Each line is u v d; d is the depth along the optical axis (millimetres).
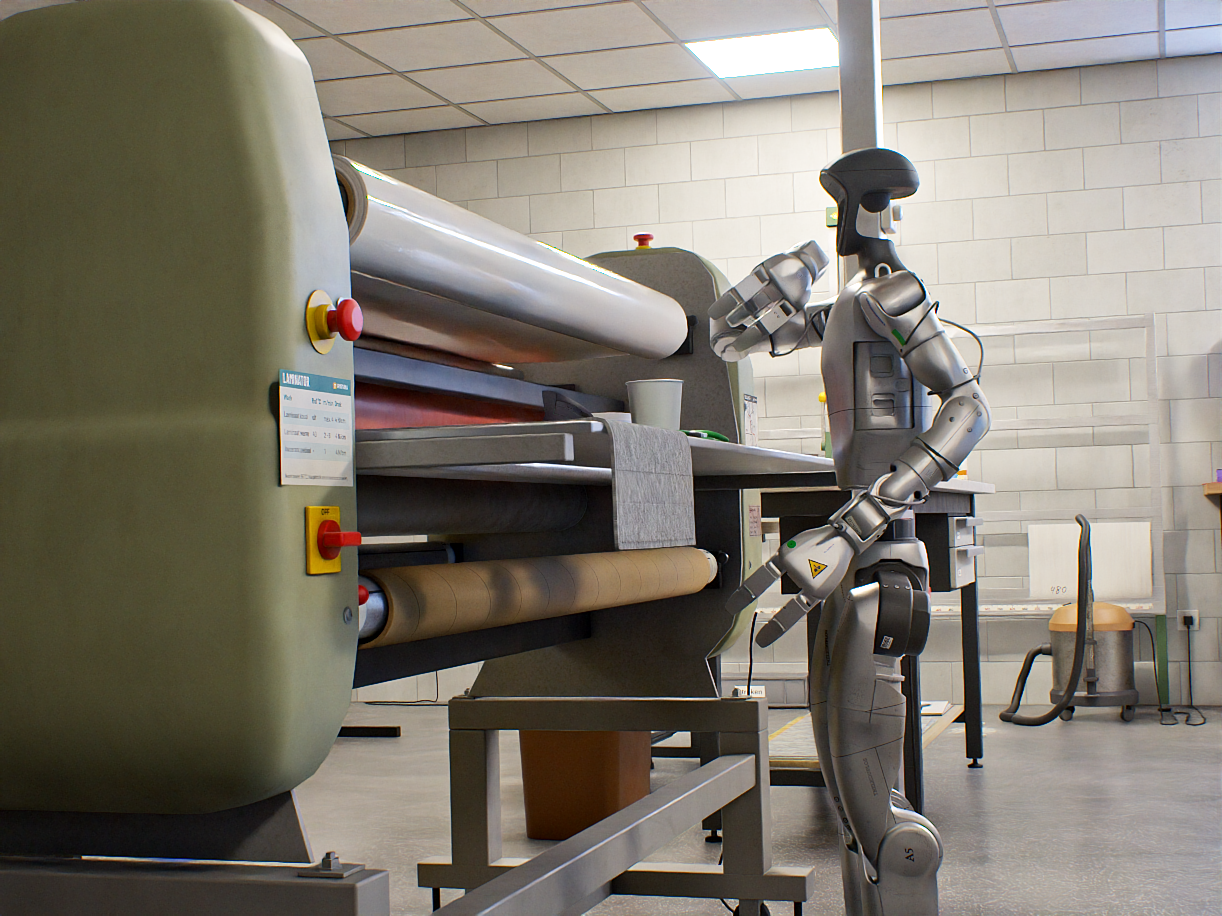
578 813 4542
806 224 7887
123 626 1669
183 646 1651
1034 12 6716
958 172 7693
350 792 5508
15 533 1708
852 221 2495
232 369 1667
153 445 1665
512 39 6894
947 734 6582
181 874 1785
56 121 1735
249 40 1699
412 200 2110
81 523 1686
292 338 1675
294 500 1661
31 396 1732
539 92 7742
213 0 1713
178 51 1697
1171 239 7421
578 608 2590
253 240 1667
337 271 1769
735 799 3387
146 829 1854
